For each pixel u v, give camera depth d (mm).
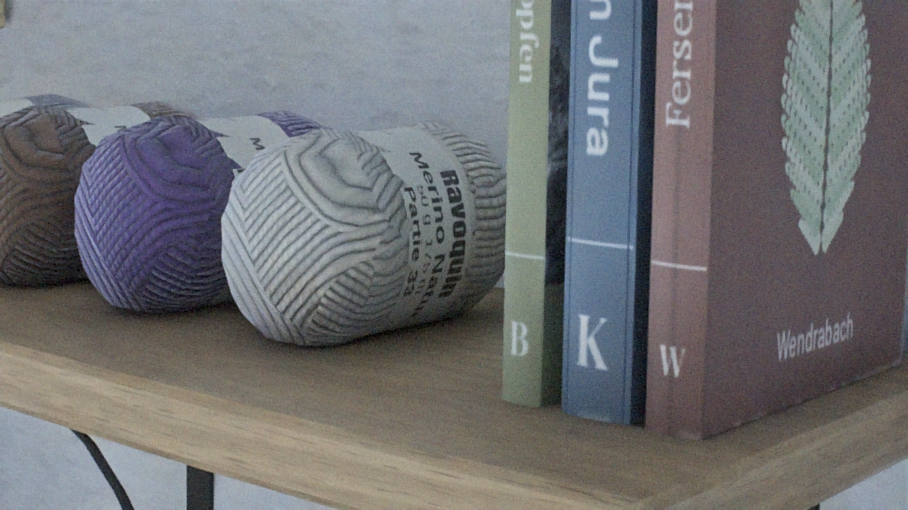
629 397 537
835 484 548
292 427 534
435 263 673
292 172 628
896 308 639
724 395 530
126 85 991
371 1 860
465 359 637
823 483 540
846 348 603
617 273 536
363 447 514
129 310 717
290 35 899
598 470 482
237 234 639
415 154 678
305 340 642
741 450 509
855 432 558
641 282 537
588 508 460
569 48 558
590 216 541
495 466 484
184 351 634
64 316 697
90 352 625
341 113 879
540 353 559
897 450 590
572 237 547
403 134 690
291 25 899
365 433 518
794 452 521
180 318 702
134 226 683
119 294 696
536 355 559
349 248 626
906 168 637
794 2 550
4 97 1073
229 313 718
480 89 818
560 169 559
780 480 514
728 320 528
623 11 528
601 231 538
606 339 540
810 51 562
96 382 597
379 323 662
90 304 728
